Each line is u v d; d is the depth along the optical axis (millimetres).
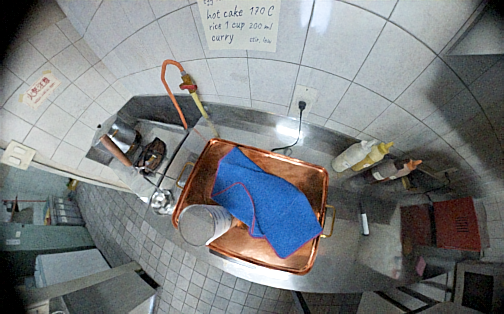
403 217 296
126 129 386
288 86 295
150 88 413
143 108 592
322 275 243
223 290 698
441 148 183
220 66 279
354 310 528
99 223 766
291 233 238
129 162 180
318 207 267
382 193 350
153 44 203
